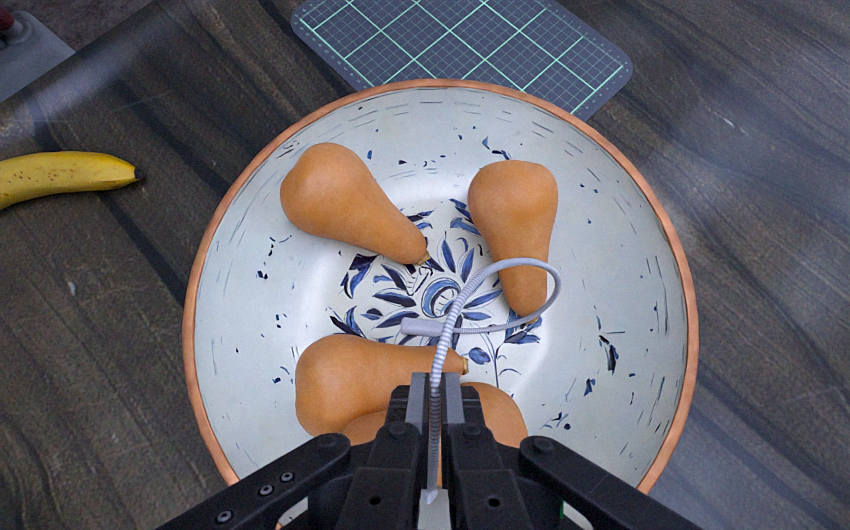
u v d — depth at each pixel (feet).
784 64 1.243
